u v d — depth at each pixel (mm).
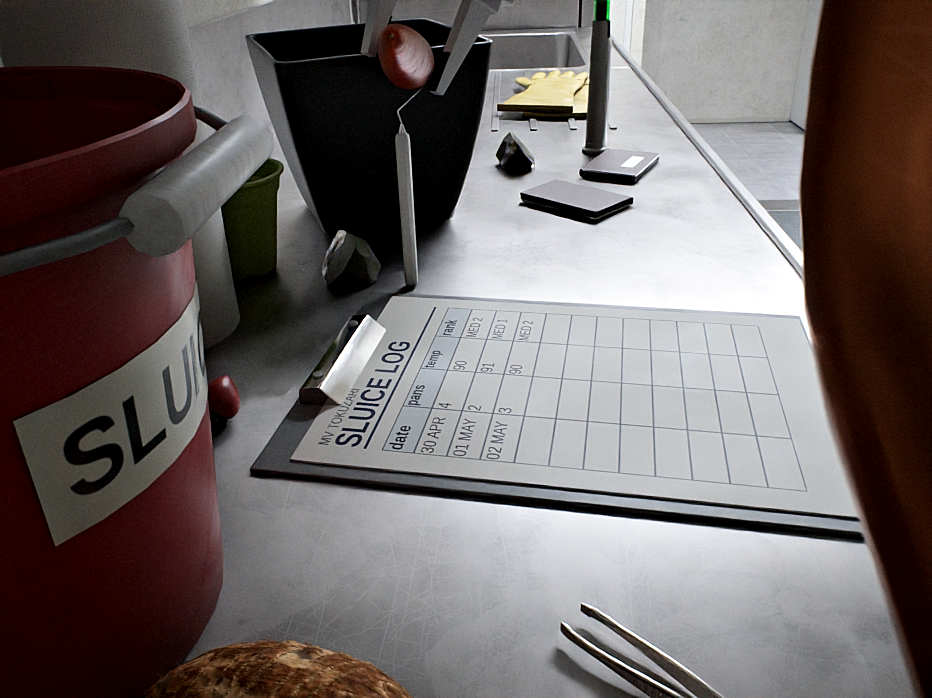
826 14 66
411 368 508
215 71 943
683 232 715
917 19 60
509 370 501
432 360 516
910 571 53
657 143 988
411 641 323
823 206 68
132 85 316
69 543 246
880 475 58
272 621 335
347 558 366
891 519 56
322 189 687
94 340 229
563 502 391
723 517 377
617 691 298
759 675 302
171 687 257
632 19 3056
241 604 344
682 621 326
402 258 685
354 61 632
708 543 366
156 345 254
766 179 3765
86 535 250
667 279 626
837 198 67
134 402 250
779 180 3745
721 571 350
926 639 51
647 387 478
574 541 370
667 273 636
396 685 247
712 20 4507
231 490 413
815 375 483
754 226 722
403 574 356
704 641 317
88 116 328
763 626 323
